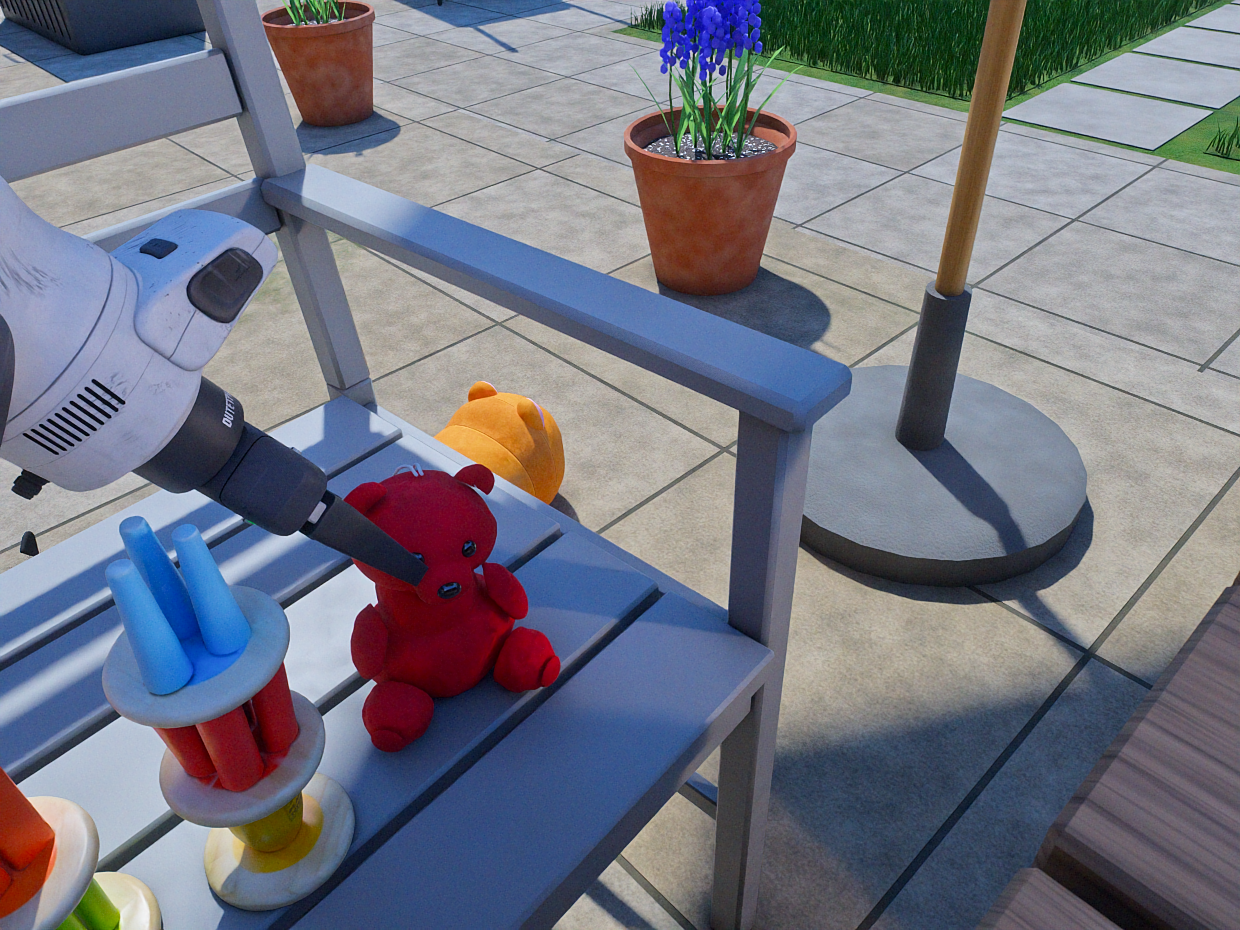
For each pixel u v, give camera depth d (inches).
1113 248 79.70
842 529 49.60
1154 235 81.43
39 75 136.15
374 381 66.86
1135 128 102.33
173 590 15.83
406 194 94.83
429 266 25.41
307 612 25.46
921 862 37.12
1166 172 92.63
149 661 15.04
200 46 146.64
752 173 67.83
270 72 28.85
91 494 57.63
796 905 35.93
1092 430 59.35
